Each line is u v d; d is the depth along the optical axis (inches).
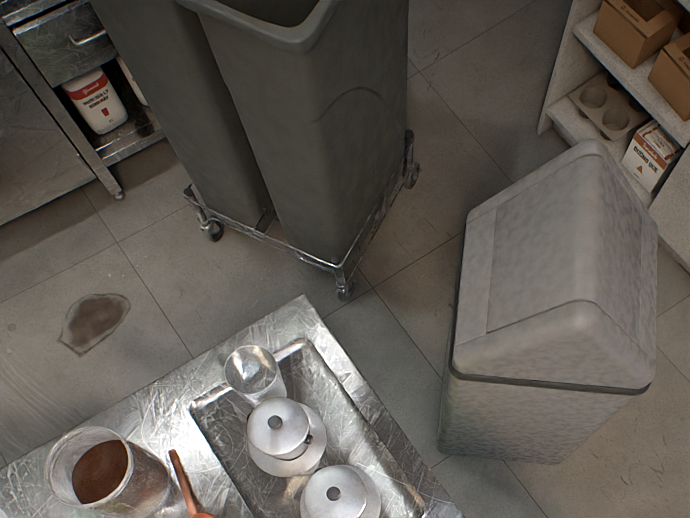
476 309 41.86
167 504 30.71
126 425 31.95
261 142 51.93
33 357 71.01
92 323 72.15
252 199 63.94
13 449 67.90
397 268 73.81
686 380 69.03
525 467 66.43
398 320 71.82
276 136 49.94
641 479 65.87
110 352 71.10
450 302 72.38
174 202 76.79
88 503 28.07
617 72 63.55
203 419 31.85
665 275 72.84
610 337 36.63
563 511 64.99
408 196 76.65
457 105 80.33
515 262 40.00
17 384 70.09
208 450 31.49
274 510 30.42
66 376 70.30
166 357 70.84
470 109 80.12
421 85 81.31
